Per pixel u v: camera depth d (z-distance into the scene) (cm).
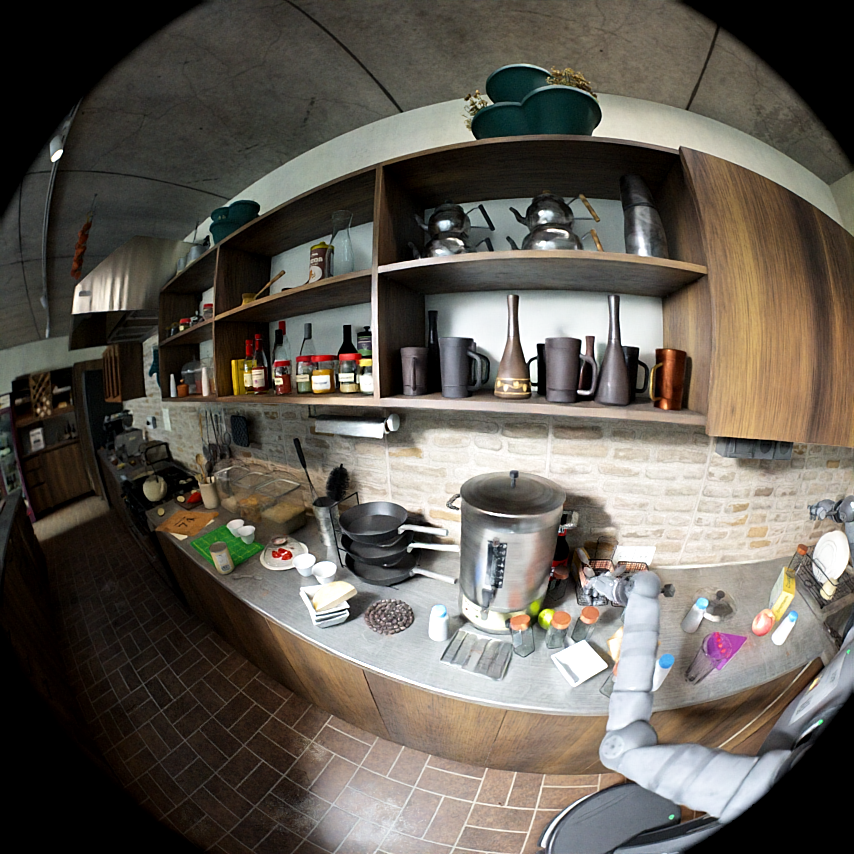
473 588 70.4
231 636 106.2
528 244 61.8
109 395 214.4
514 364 67.0
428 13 24.2
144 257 95.9
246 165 93.0
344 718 86.2
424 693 58.1
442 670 59.0
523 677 55.0
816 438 33.0
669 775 9.1
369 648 65.2
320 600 70.8
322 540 113.4
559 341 60.3
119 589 123.6
